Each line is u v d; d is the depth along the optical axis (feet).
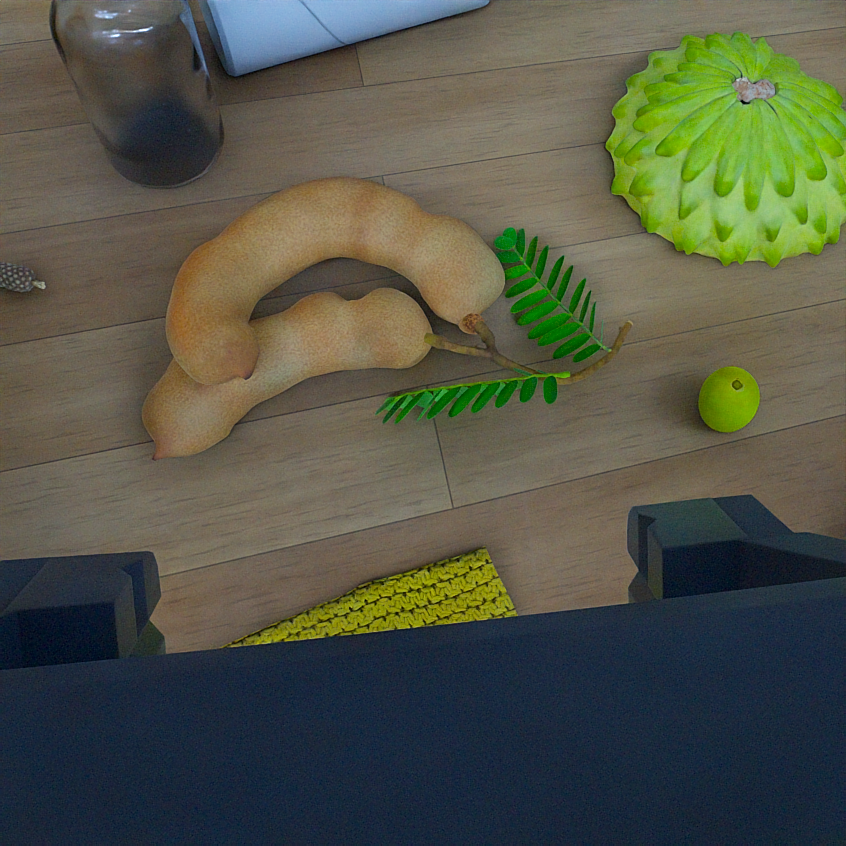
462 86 1.300
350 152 1.223
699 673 0.196
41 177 1.139
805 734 0.175
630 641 0.210
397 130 1.250
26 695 0.188
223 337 0.934
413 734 0.176
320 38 1.220
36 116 1.178
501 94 1.304
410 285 1.146
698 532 0.361
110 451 1.000
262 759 0.169
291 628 0.936
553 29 1.374
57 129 1.173
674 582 0.349
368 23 1.240
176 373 0.987
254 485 1.007
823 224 1.217
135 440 1.009
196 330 0.936
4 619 0.293
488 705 0.186
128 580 0.323
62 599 0.307
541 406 1.099
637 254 1.216
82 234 1.112
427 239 1.089
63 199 1.130
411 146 1.241
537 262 1.168
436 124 1.264
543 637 0.212
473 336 1.127
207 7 1.163
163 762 0.167
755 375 1.159
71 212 1.123
